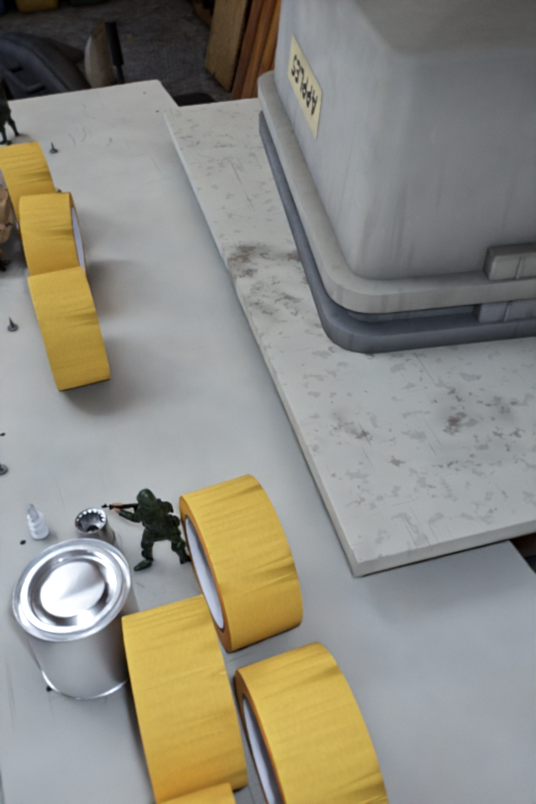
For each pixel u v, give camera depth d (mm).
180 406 698
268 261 779
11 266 871
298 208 756
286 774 362
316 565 570
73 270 675
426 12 594
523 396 627
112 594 468
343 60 641
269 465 644
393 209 596
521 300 654
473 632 529
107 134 1127
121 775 462
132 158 1070
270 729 373
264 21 3249
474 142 571
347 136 637
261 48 3299
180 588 557
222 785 380
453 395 629
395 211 597
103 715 489
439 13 592
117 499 618
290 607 469
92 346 654
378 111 560
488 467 570
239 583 452
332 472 568
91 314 648
